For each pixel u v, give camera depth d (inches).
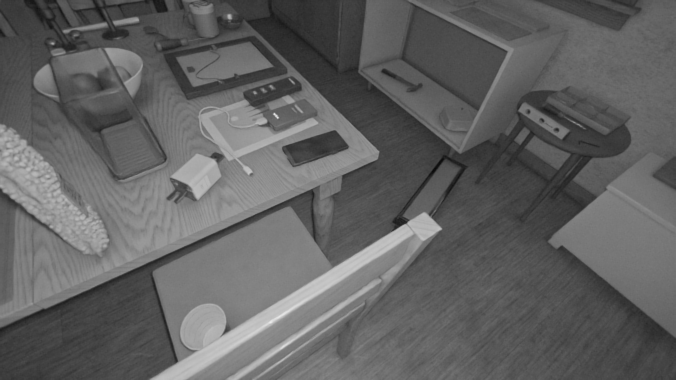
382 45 83.92
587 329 47.55
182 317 28.73
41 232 21.15
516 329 47.01
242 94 33.32
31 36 39.56
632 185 44.77
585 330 47.44
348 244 55.27
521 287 51.55
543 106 51.94
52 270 19.43
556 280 52.73
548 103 51.67
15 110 29.57
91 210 20.36
